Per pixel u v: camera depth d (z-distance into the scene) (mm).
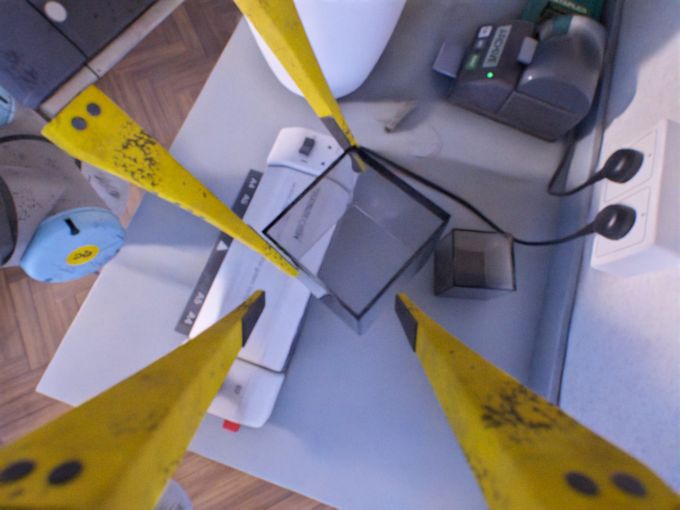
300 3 389
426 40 636
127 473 61
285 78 548
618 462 63
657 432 308
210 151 557
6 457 60
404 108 583
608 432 356
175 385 85
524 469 62
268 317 417
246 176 511
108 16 129
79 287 1374
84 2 124
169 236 518
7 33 114
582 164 544
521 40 542
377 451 457
